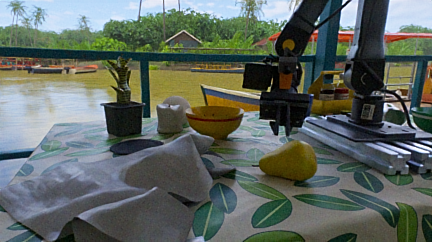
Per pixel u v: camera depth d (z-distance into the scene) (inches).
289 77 24.00
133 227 10.64
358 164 21.71
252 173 19.51
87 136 28.44
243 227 13.31
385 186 18.04
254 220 13.90
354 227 14.39
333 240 14.02
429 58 79.38
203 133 27.03
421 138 22.79
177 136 28.69
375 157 21.07
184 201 14.80
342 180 18.72
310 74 66.57
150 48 1675.12
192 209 14.77
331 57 63.25
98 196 14.64
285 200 15.92
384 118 33.93
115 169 19.65
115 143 26.17
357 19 24.63
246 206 15.18
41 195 15.85
